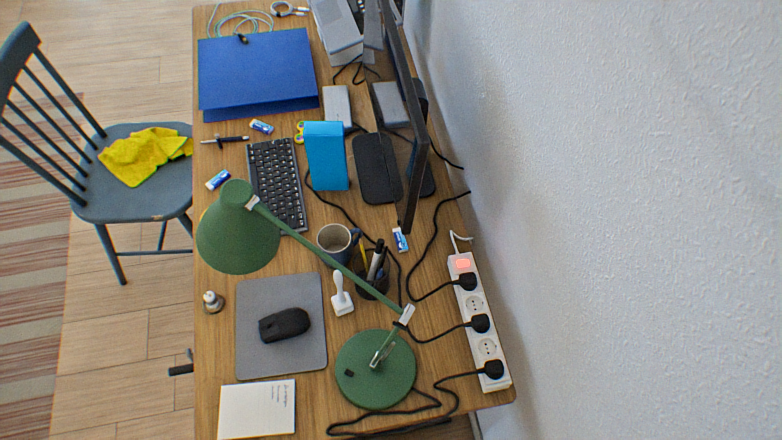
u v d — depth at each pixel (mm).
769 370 495
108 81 2620
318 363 1170
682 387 632
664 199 609
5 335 1942
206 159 1457
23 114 1525
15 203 2236
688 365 614
